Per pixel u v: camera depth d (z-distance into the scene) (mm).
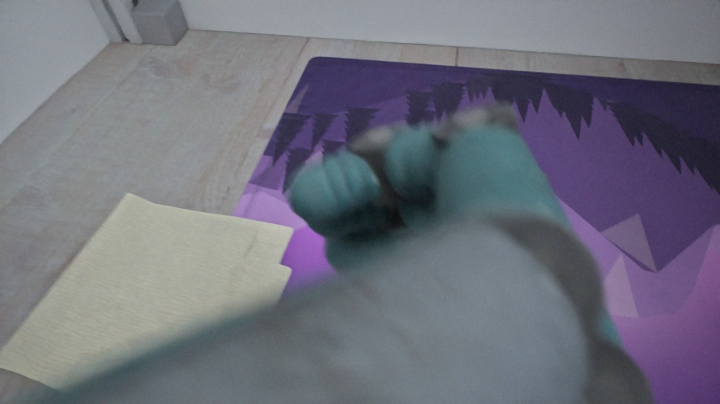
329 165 83
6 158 366
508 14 423
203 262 283
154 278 280
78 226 316
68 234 311
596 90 396
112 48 479
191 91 421
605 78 408
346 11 451
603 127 363
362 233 113
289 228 303
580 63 431
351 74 426
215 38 486
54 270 291
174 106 406
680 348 241
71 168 356
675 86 396
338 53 457
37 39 401
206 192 333
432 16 438
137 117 397
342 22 461
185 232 304
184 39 487
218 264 281
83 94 424
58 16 420
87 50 459
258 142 369
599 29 418
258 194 326
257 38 483
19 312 272
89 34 459
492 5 419
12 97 385
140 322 260
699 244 285
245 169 349
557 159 340
